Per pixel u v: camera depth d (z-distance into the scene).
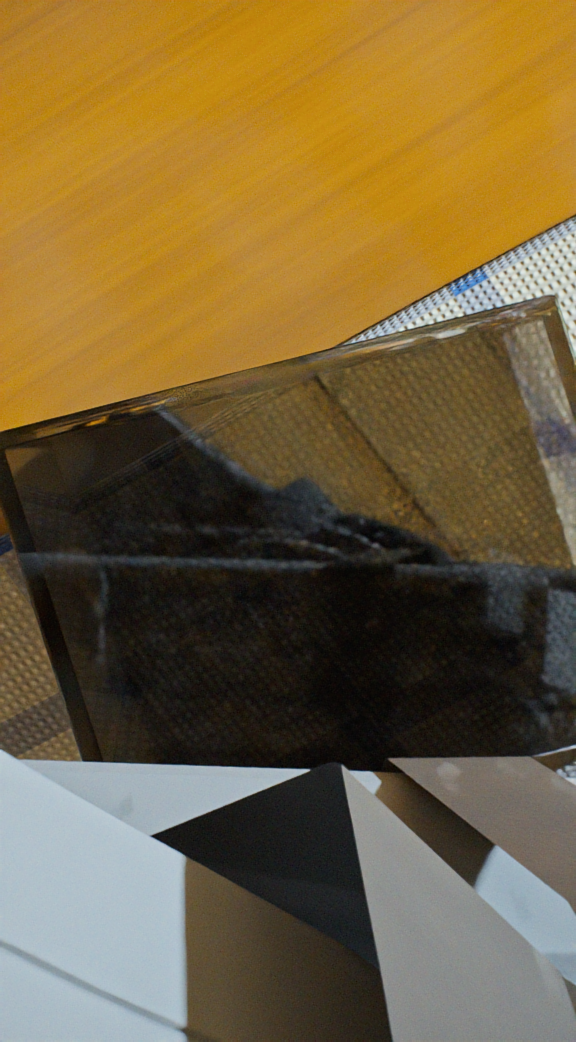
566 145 0.437
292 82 0.437
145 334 0.439
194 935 0.100
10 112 0.437
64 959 0.093
